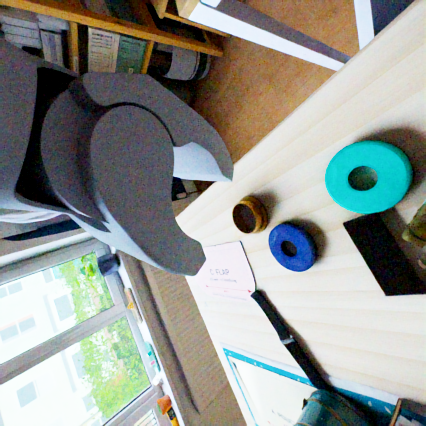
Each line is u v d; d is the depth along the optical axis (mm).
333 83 174
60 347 1332
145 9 1101
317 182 205
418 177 149
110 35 998
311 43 453
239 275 340
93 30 950
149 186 99
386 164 154
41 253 1419
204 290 450
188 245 132
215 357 1455
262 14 349
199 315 1502
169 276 1497
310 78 1001
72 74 88
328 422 222
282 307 287
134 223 95
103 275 1426
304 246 225
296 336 281
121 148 86
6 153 67
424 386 181
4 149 66
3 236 1175
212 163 147
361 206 173
